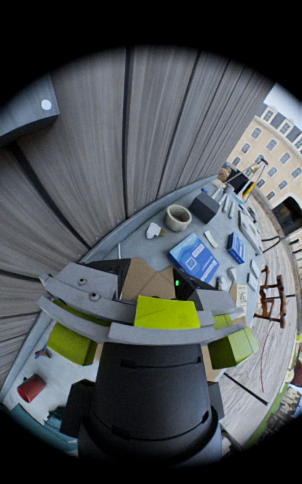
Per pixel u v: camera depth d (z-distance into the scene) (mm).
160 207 317
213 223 383
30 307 78
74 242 141
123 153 86
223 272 304
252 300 292
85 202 107
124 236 268
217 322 51
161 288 248
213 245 329
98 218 157
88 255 187
